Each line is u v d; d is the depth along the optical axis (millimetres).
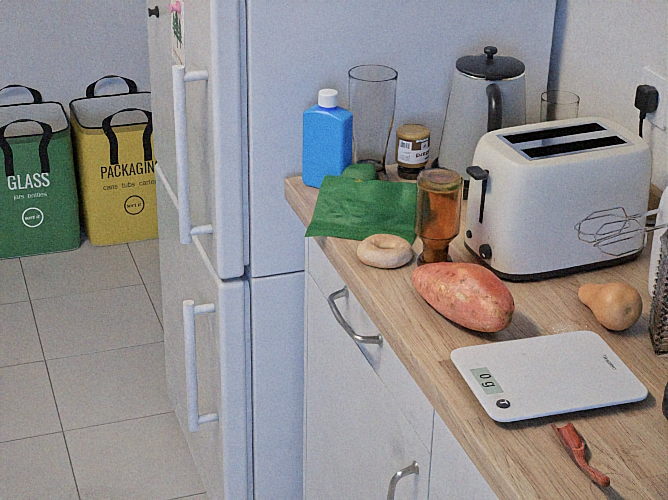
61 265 3751
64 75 3871
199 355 2583
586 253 1877
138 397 3143
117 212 3813
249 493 2561
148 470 2881
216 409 2486
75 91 3907
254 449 2501
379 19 2153
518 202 1802
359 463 2130
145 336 3402
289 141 2204
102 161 3720
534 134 1900
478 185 1874
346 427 2174
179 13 2269
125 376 3226
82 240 3902
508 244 1835
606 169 1824
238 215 2238
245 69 2126
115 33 3864
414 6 2163
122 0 3823
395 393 1899
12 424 3030
